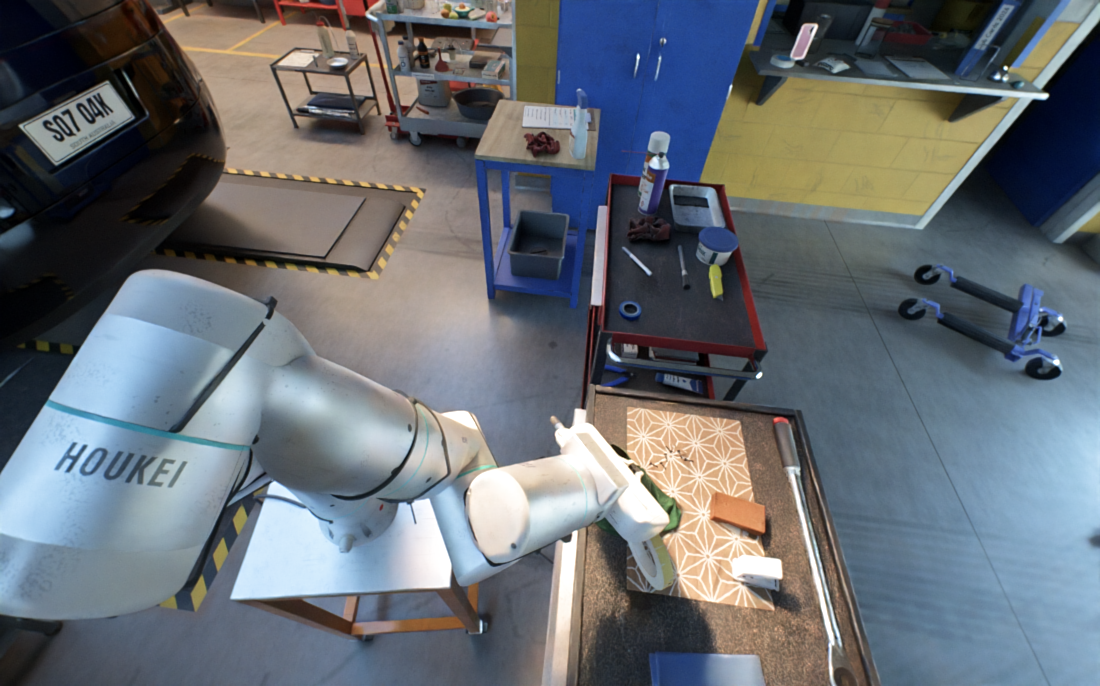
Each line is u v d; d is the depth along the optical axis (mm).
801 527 801
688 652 689
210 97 2195
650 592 739
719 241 1347
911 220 3015
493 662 1408
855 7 2421
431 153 3457
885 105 2502
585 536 784
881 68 2251
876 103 2500
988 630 1517
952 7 4412
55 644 1395
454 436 503
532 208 3029
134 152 1717
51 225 1484
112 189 1653
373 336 2249
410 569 843
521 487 472
